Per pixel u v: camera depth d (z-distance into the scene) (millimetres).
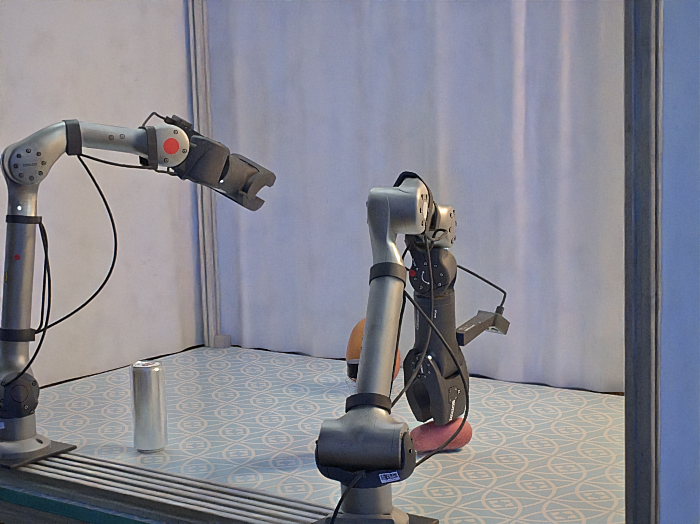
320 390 2599
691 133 1363
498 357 2633
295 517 1757
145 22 2877
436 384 2082
